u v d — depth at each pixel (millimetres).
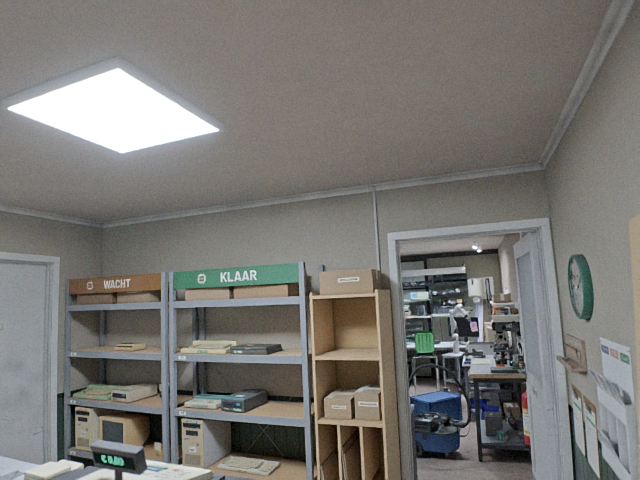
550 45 1297
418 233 2775
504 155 2393
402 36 1239
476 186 2684
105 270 3772
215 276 2856
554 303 2432
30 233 3174
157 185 2704
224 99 1590
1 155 2015
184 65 1342
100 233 3819
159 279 3030
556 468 2418
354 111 1748
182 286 2948
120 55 1262
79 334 3506
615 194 1354
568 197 2014
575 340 2051
